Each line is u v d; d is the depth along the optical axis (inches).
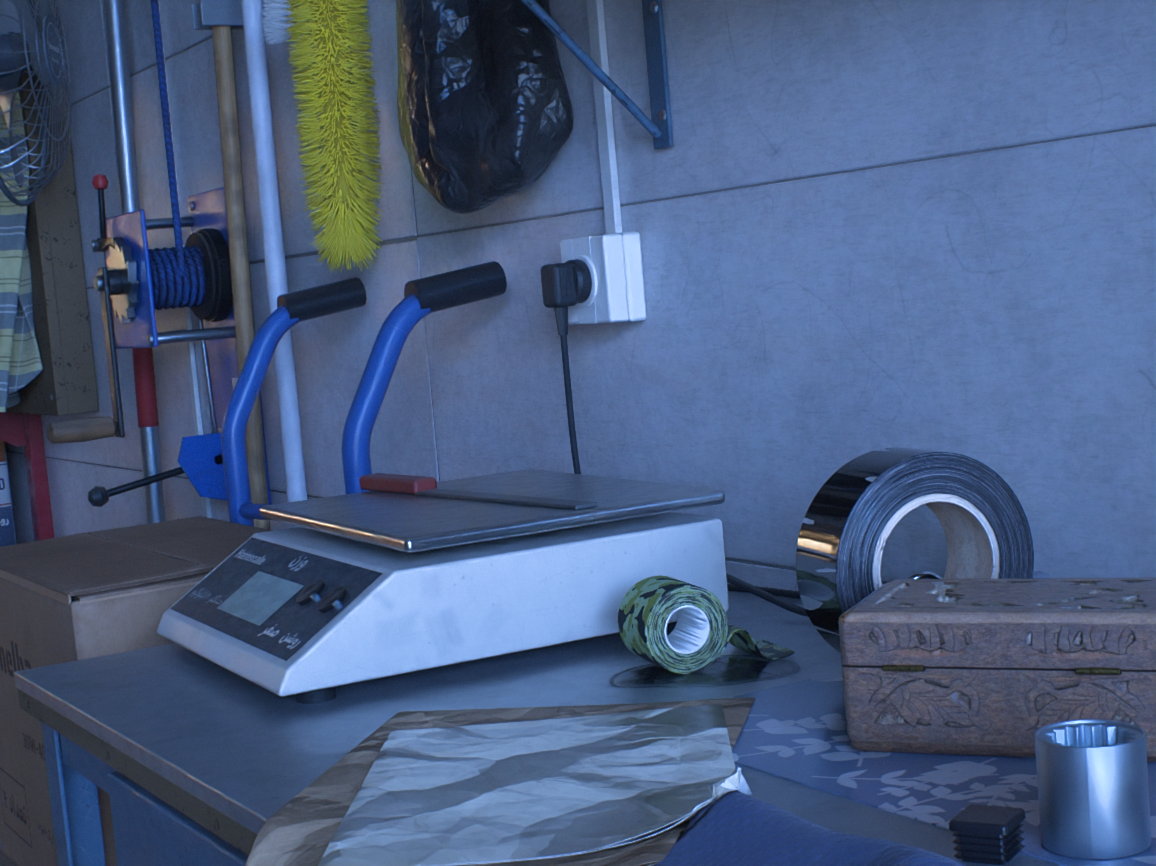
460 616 45.17
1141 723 32.87
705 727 37.92
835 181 49.51
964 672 34.20
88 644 55.51
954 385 46.39
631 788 34.12
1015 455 44.79
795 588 53.29
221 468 92.09
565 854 30.49
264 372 72.38
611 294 57.59
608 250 57.48
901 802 31.95
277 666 43.66
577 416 62.97
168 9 94.32
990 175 44.41
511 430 67.24
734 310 54.27
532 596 46.11
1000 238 44.37
